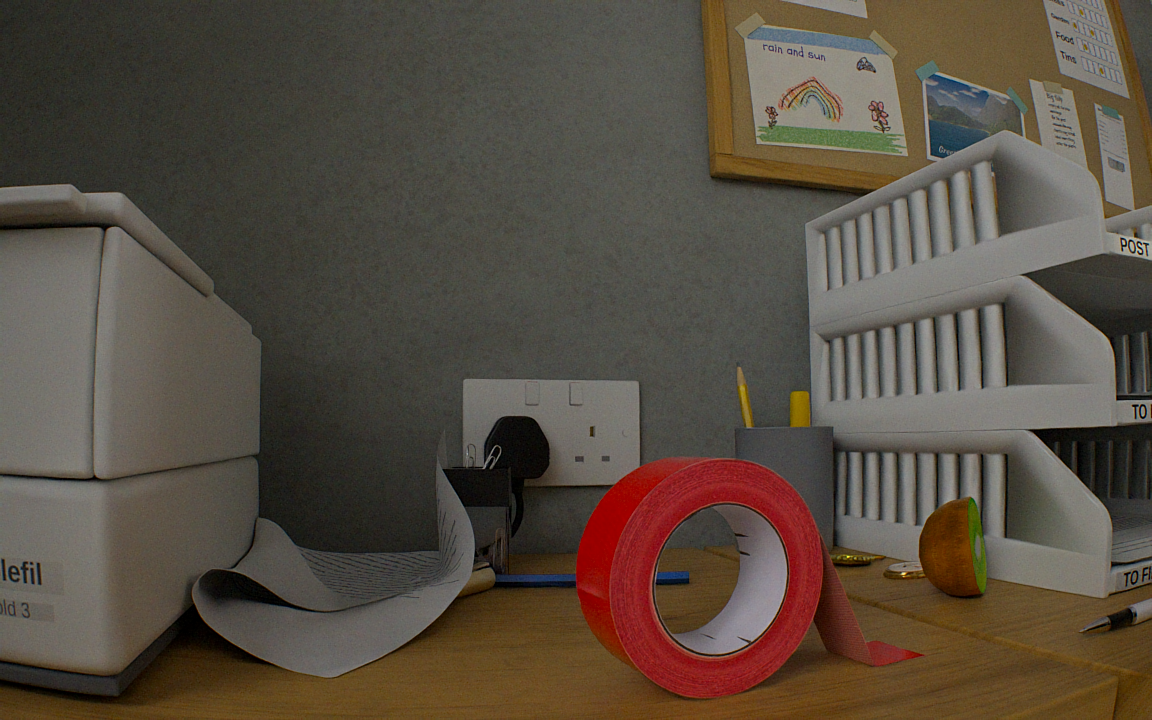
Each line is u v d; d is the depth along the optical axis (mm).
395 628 361
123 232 243
